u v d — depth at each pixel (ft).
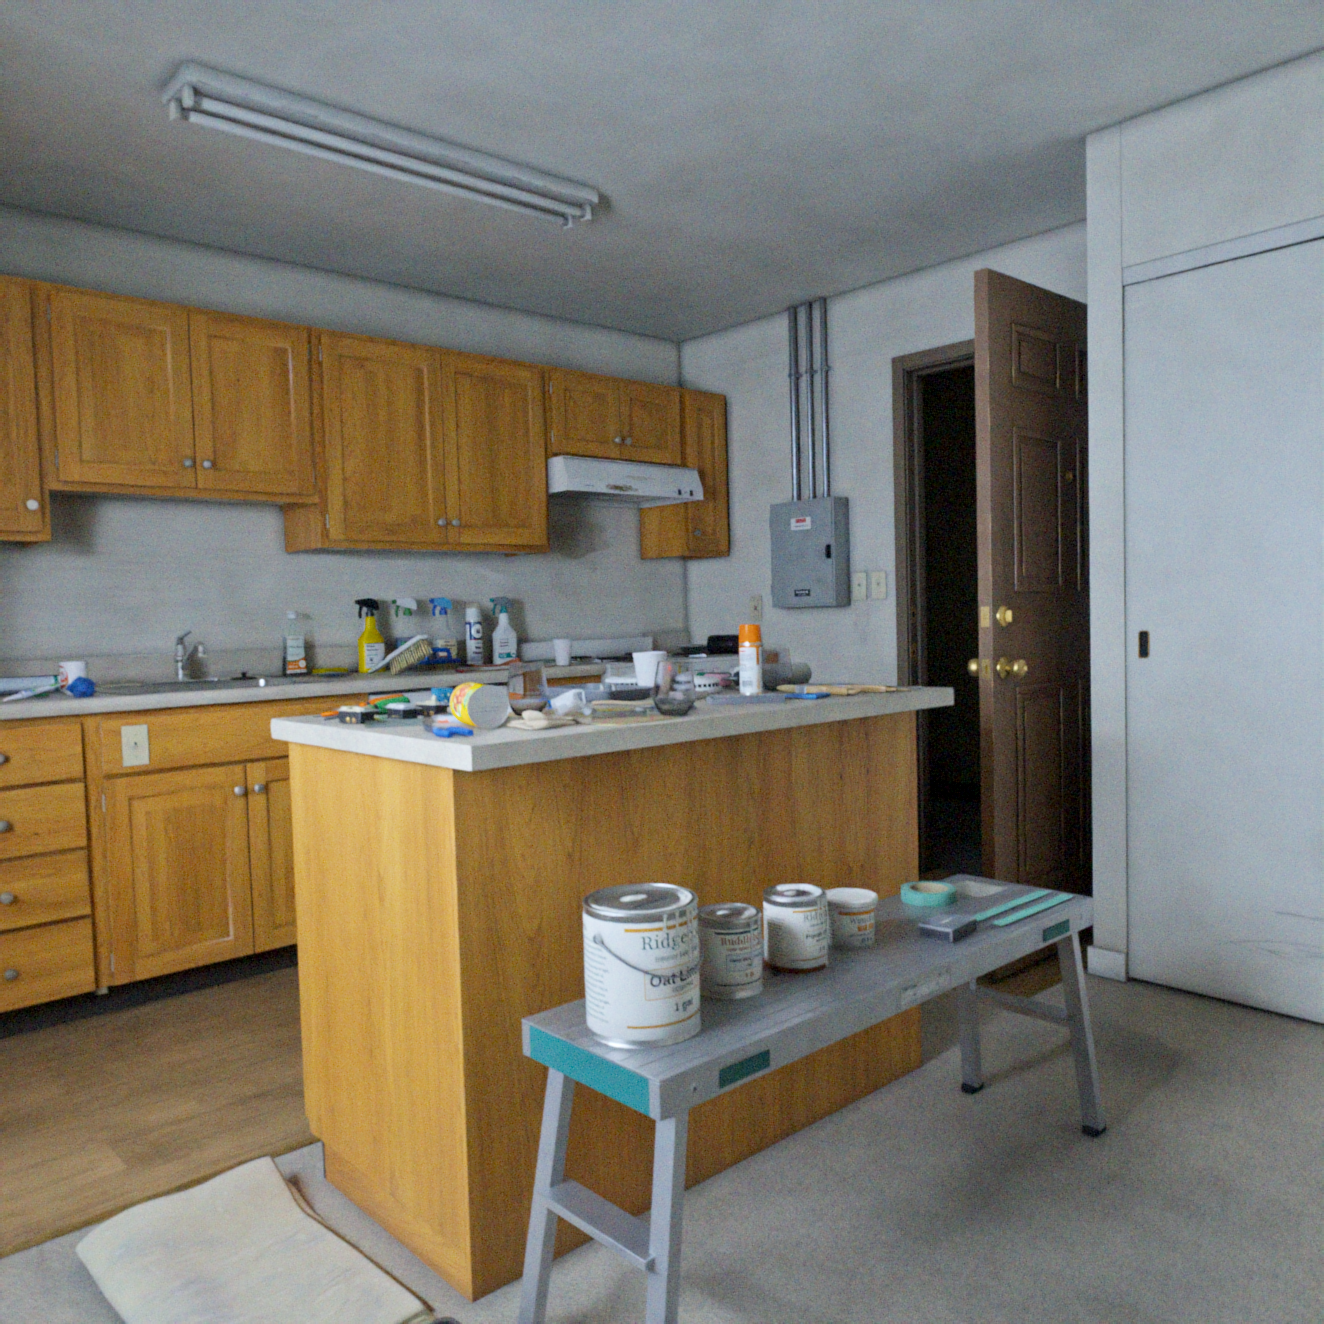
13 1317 5.661
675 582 17.365
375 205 11.262
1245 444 9.203
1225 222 9.197
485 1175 5.713
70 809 9.612
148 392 10.939
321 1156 7.281
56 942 9.554
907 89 9.068
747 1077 4.909
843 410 14.985
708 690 8.181
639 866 6.412
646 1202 6.493
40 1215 6.644
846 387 14.925
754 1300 5.629
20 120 9.173
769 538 16.133
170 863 10.200
